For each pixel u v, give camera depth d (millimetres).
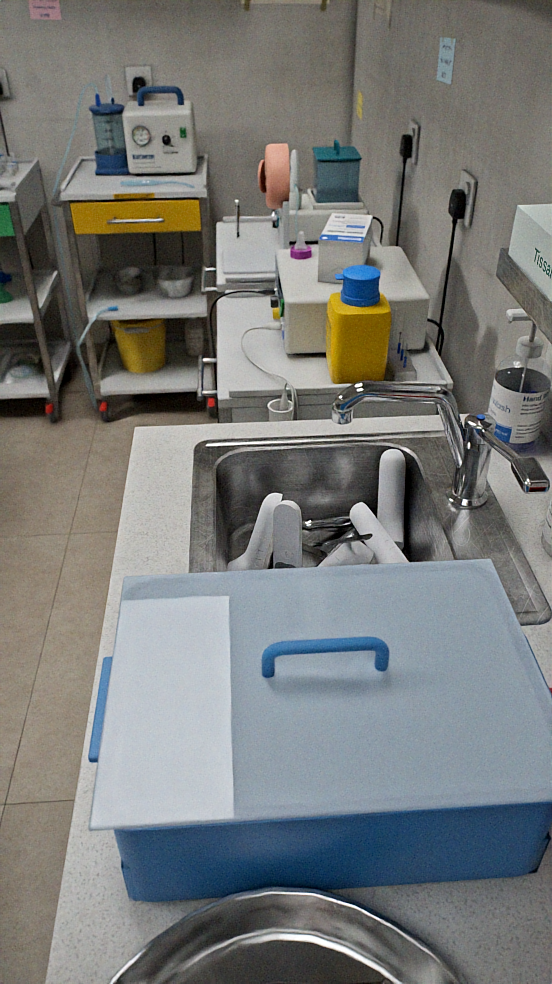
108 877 592
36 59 2556
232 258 1853
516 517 950
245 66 2609
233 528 1124
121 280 2843
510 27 1205
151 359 2852
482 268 1388
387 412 1358
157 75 2608
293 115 2712
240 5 2501
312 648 571
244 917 547
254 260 1841
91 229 2419
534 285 796
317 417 1355
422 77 1744
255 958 544
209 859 538
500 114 1265
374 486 1122
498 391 1031
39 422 2854
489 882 587
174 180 2465
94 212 2387
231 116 2701
